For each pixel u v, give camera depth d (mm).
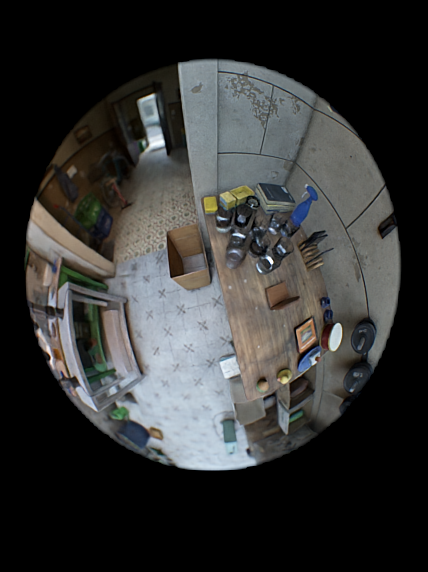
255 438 298
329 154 216
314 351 328
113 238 1494
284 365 355
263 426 432
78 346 578
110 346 767
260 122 282
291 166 518
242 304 458
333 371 296
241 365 373
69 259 607
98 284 1036
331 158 219
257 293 471
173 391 839
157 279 1272
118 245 1443
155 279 1272
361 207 171
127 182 2070
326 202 384
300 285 474
